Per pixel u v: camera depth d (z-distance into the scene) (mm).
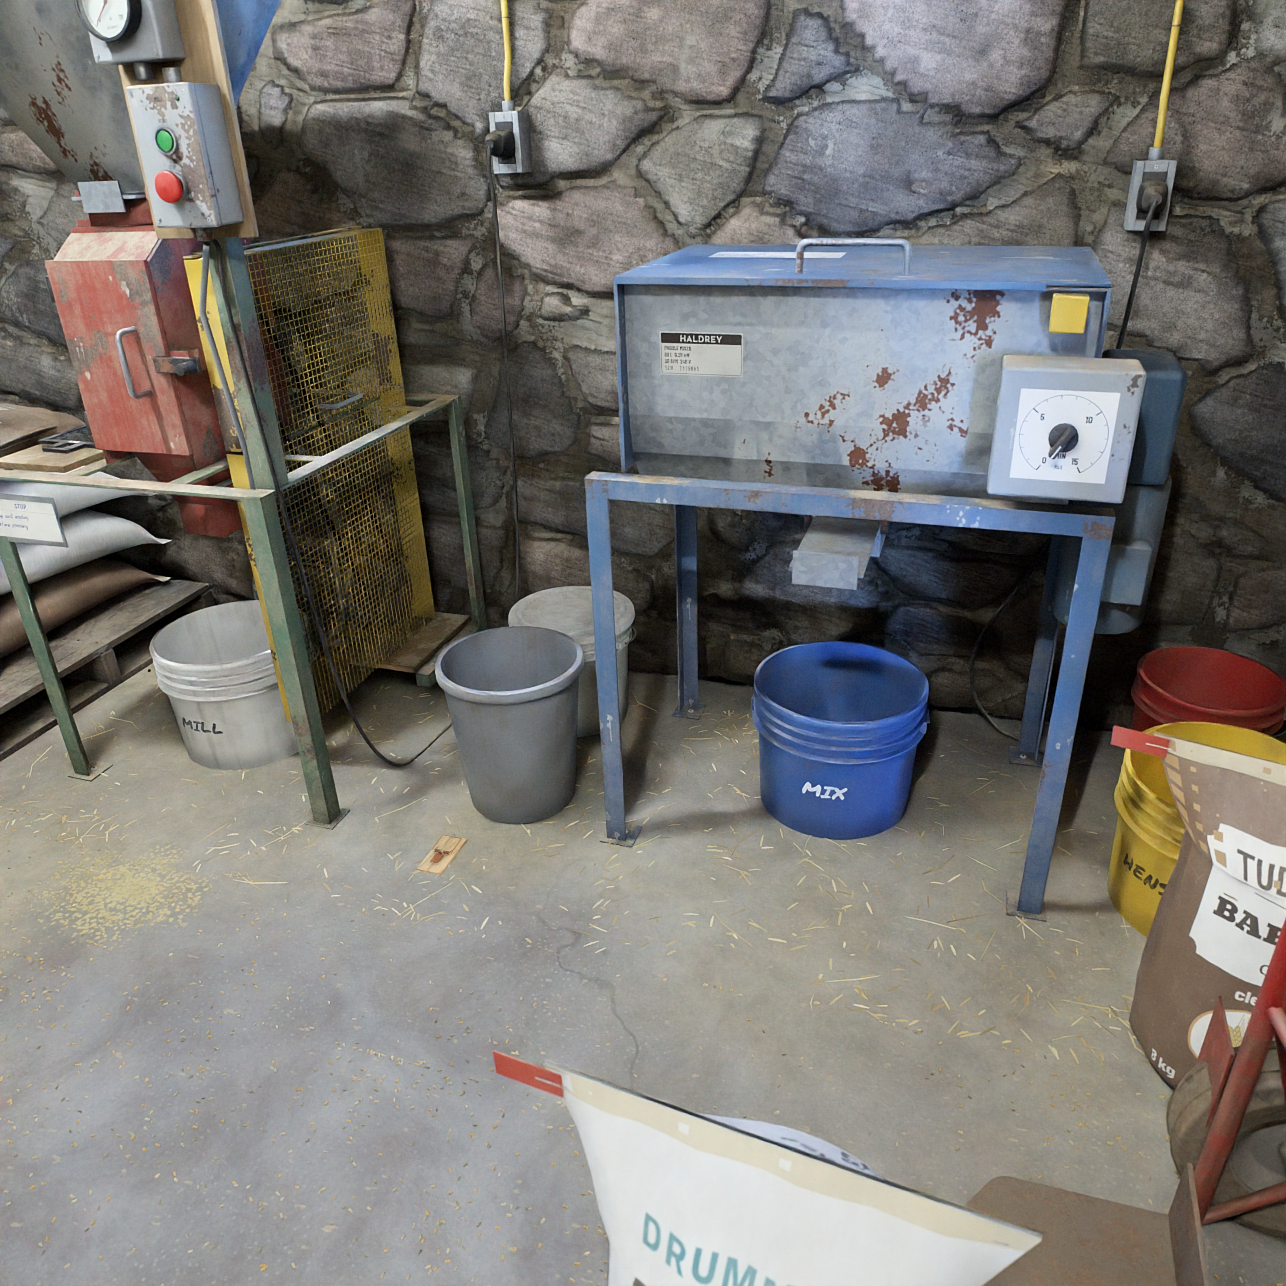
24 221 2344
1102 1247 1103
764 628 2210
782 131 1765
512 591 2353
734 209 1847
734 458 1481
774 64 1719
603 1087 774
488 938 1578
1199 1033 1204
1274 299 1644
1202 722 1609
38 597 2279
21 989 1507
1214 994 1177
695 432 1474
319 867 1744
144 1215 1181
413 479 2193
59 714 1951
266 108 2017
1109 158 1623
